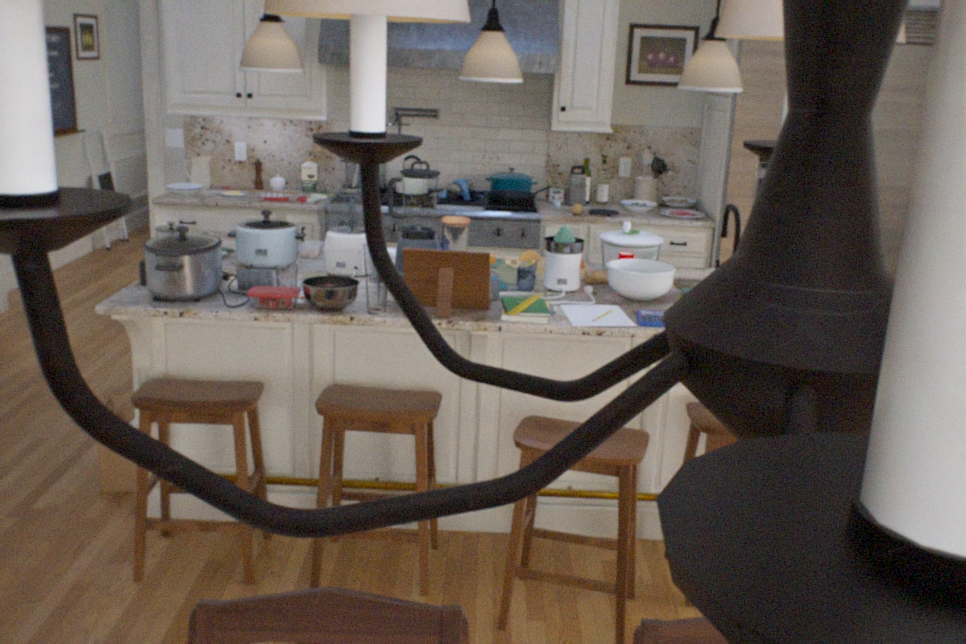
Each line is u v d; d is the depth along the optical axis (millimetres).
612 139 5910
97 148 8344
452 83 5844
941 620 97
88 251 8206
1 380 5113
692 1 5708
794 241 373
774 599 100
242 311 3229
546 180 5984
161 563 3397
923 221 101
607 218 5411
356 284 3345
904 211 5324
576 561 3529
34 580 3259
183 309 3224
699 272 4120
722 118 5375
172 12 5441
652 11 5727
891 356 108
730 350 368
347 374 3564
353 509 375
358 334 3521
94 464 4159
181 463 352
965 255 97
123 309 3221
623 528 2932
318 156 5965
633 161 5944
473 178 5997
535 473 389
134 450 344
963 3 95
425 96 5868
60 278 7297
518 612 3191
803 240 372
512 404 3586
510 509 3684
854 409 361
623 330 3214
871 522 109
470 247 5505
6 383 5072
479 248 5506
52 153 316
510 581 3052
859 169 370
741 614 97
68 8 7663
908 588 103
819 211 370
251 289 3282
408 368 3554
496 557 3533
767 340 363
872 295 369
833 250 369
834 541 113
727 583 103
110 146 8599
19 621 3028
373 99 582
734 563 107
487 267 3261
